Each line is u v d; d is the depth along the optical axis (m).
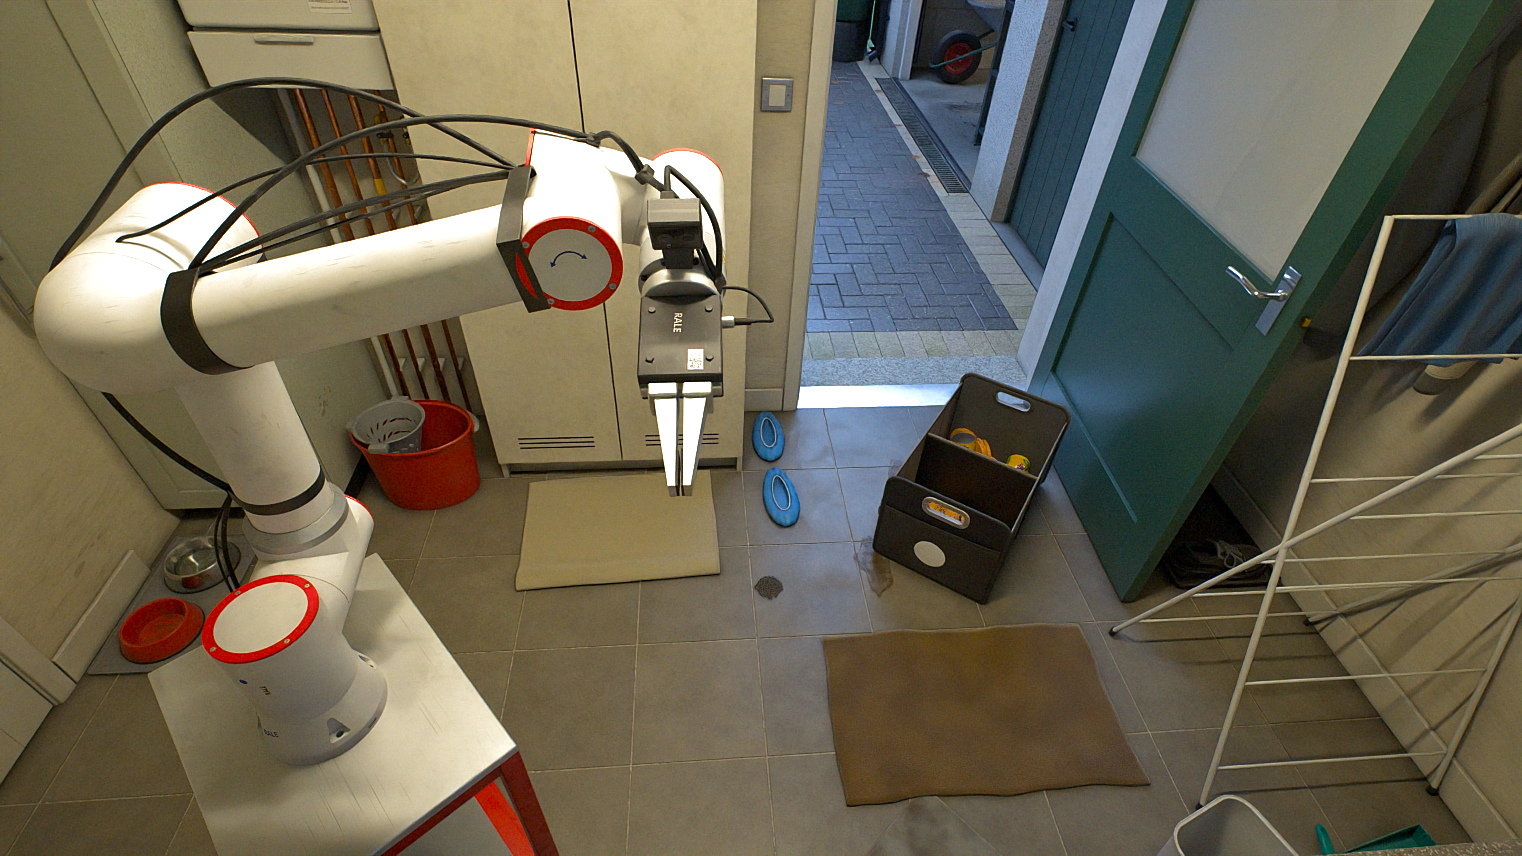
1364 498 1.998
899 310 3.360
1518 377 1.617
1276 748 1.874
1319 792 1.795
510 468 2.484
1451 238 1.277
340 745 0.922
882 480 2.535
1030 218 3.817
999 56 4.589
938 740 1.844
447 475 2.275
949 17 6.021
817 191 2.236
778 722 1.871
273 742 0.902
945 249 3.822
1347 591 2.057
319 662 0.858
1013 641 2.065
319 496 0.895
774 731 1.853
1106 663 2.037
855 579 2.216
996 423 2.504
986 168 4.119
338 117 1.985
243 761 0.919
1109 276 2.273
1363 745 1.890
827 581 2.206
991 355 3.123
